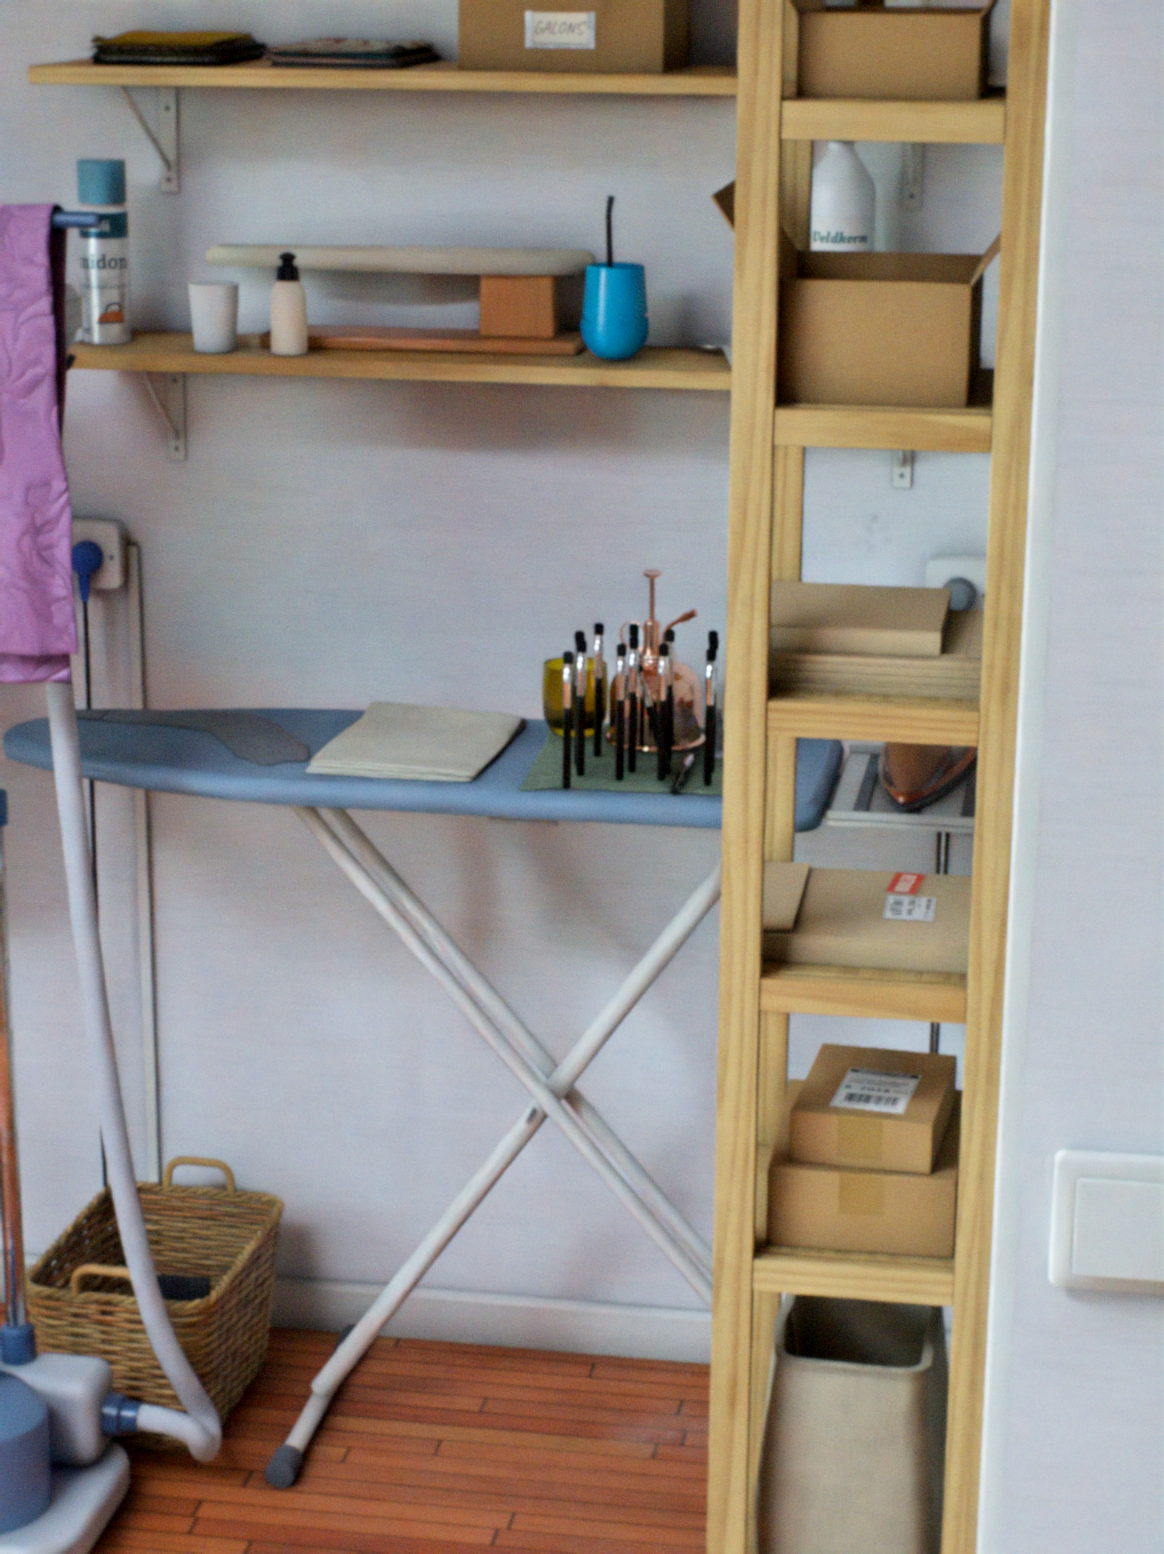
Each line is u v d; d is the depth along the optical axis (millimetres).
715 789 3420
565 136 3600
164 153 3685
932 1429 3180
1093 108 1558
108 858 3955
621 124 3585
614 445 3691
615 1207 3965
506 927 3885
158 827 3931
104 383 3781
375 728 3627
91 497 3824
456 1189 3997
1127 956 1678
